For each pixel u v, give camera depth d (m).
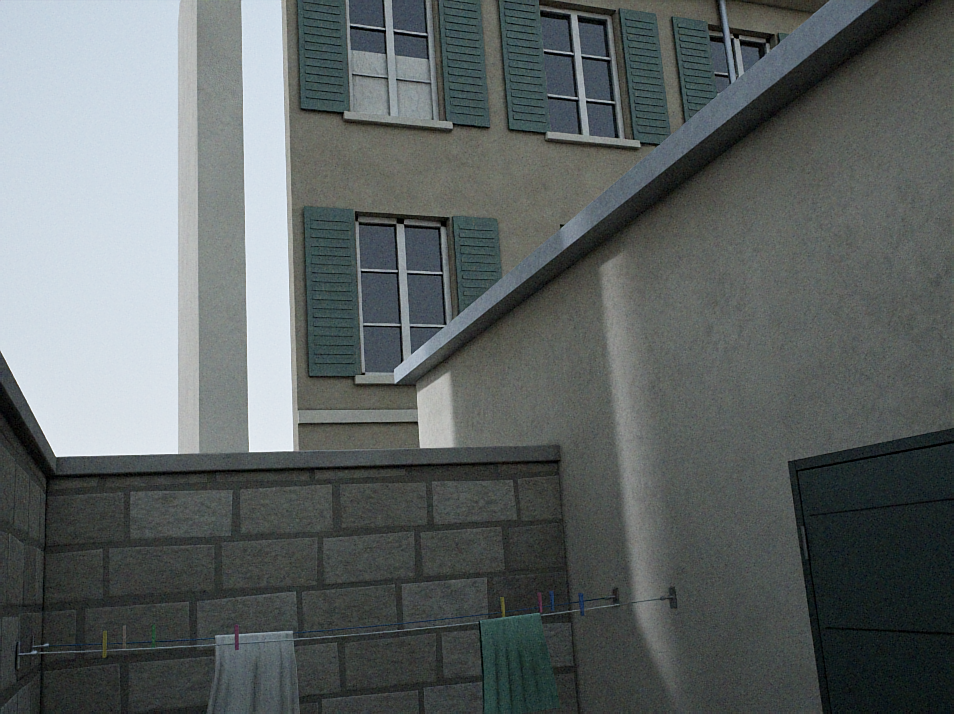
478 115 10.242
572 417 4.053
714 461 3.066
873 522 2.411
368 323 9.476
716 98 2.867
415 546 3.888
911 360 2.297
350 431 9.020
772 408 2.792
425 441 6.065
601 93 11.129
